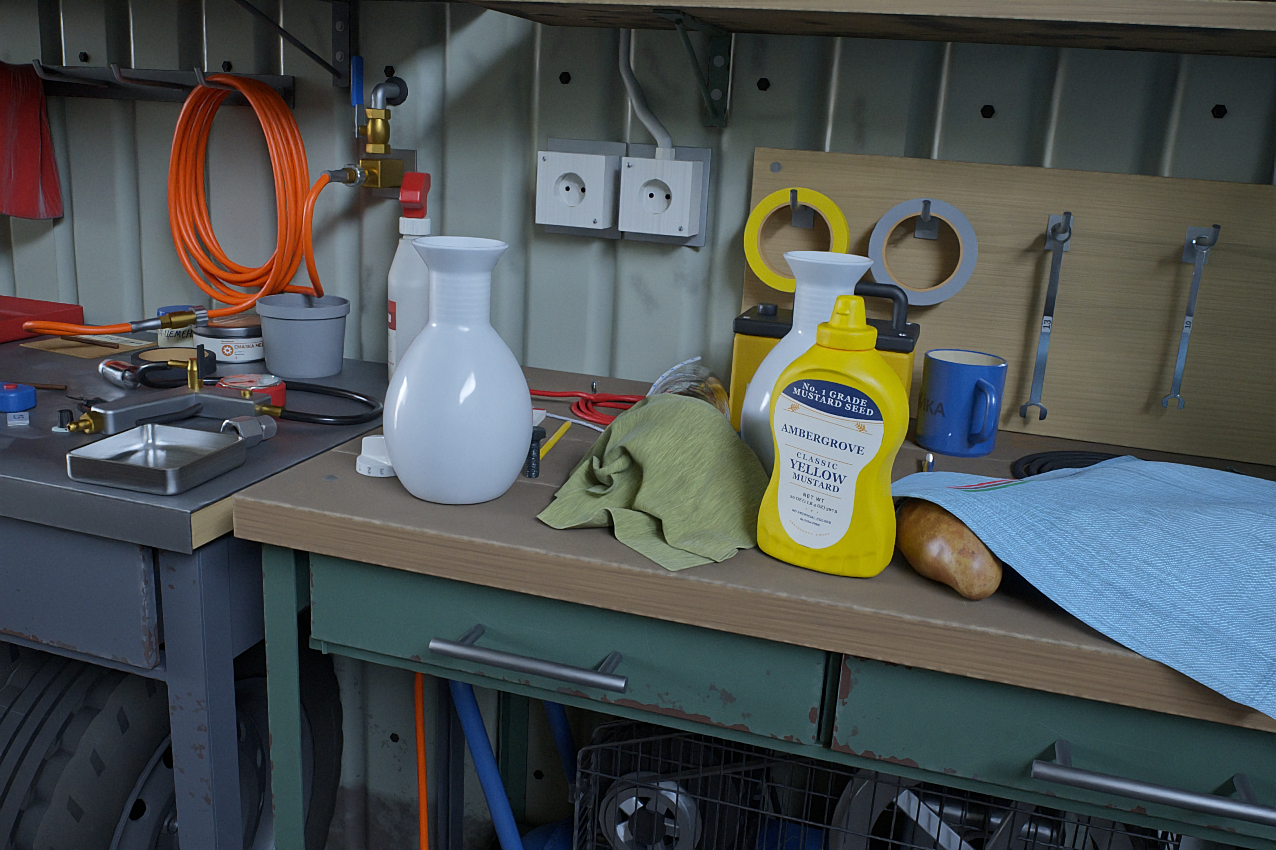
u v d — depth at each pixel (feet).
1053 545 2.395
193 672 3.085
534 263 4.316
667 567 2.476
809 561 2.498
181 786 3.207
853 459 2.415
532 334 4.391
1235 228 3.501
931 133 3.798
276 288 4.519
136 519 2.889
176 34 4.549
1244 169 3.507
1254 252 3.501
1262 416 3.608
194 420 3.621
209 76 4.520
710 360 4.199
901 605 2.365
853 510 2.442
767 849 3.861
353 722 5.173
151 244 4.836
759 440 2.946
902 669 2.424
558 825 4.100
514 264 4.379
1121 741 2.316
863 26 3.343
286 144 4.301
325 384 4.198
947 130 3.750
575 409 3.732
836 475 2.437
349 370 4.445
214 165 4.644
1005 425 3.866
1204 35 2.920
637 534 2.654
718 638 2.540
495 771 3.633
